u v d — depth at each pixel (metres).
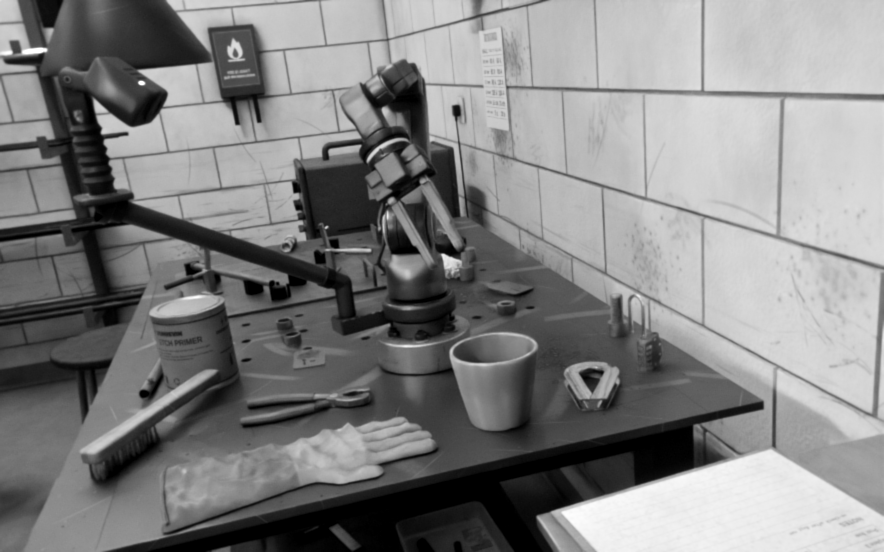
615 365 1.121
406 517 2.012
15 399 3.649
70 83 0.883
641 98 1.470
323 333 1.389
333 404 1.082
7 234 3.318
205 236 1.008
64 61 1.218
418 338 1.159
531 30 1.954
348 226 2.507
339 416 1.052
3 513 2.658
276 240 3.928
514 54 2.103
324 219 2.481
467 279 1.616
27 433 3.265
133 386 1.238
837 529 0.611
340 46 3.759
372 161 1.010
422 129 1.185
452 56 2.717
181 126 3.674
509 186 2.343
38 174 3.578
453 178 2.549
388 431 0.972
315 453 0.928
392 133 1.004
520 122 2.149
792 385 1.177
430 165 1.015
